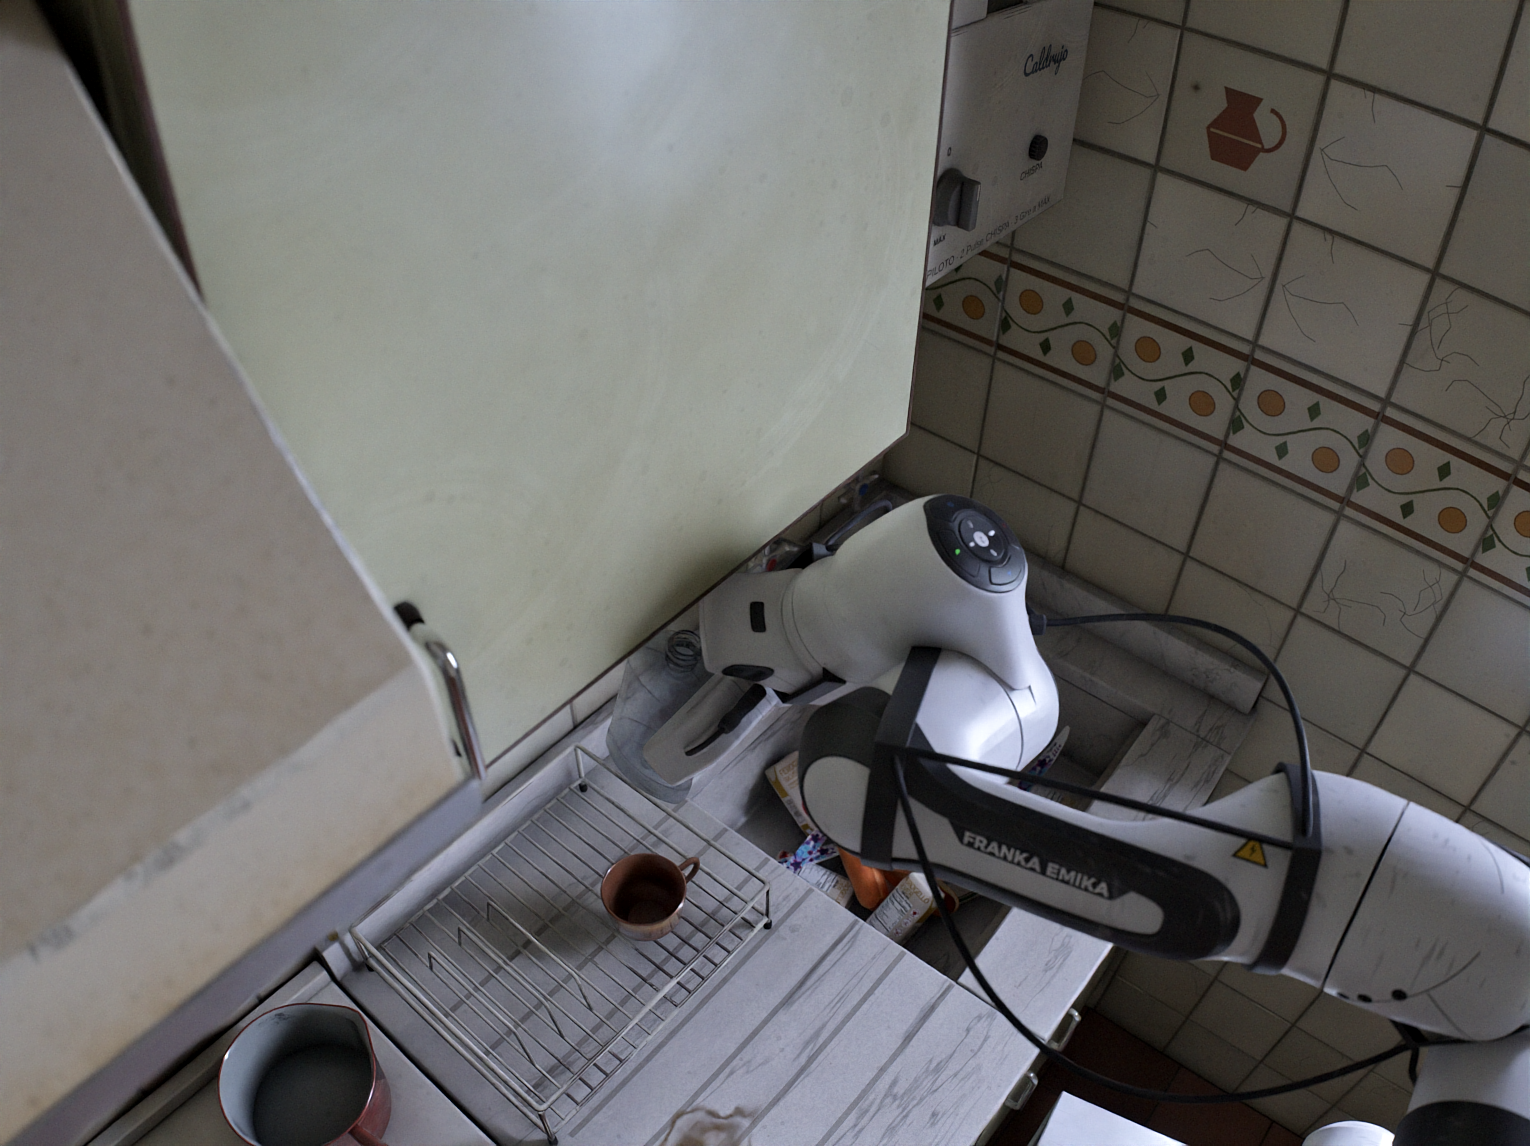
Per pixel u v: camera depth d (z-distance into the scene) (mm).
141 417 286
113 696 270
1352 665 1235
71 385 275
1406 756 1242
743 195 551
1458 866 486
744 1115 991
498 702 581
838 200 619
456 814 362
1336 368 1070
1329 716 1293
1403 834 505
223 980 303
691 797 1294
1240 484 1219
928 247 724
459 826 366
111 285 285
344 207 376
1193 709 1364
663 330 551
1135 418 1272
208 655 287
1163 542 1334
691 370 585
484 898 1159
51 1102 266
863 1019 1066
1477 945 464
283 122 341
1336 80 916
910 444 1531
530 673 593
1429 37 838
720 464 648
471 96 396
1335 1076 526
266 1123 941
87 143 285
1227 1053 1766
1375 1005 502
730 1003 1078
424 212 405
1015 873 566
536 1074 1016
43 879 251
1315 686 1286
